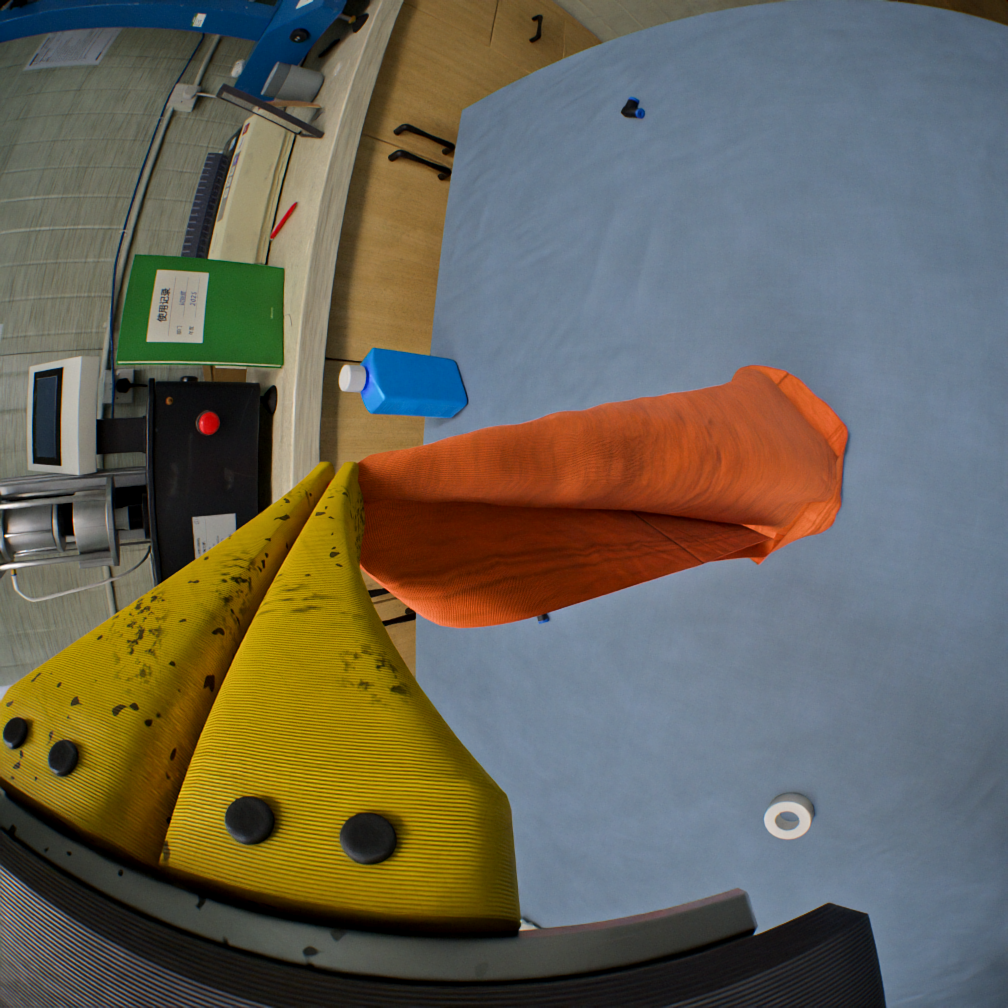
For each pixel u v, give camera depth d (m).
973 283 0.193
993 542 0.212
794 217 0.298
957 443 0.232
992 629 0.209
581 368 0.488
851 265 0.272
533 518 0.157
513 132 0.515
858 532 0.302
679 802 0.430
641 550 0.182
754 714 0.373
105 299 0.751
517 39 0.695
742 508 0.236
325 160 0.532
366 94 0.516
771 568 0.361
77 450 0.560
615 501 0.164
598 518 0.190
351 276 0.636
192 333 0.522
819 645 0.329
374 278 0.664
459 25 0.587
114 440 0.657
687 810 0.422
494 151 0.545
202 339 0.533
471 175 0.584
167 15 0.281
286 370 0.619
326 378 0.651
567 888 0.562
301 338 0.583
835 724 0.313
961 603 0.234
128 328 0.450
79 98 0.414
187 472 0.569
